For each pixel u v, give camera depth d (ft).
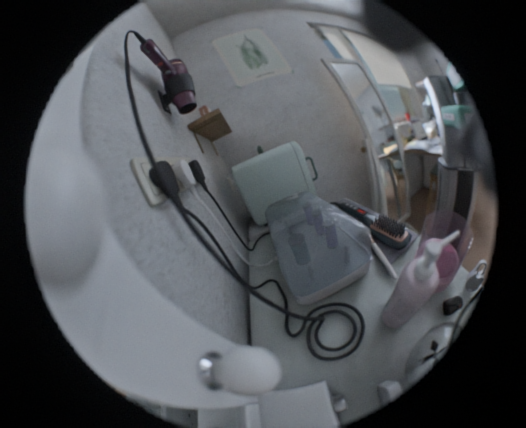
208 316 0.521
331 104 2.499
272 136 2.687
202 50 1.774
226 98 2.337
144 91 0.575
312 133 2.714
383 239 0.720
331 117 2.607
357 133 2.748
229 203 1.934
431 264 0.174
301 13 1.257
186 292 0.493
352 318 0.450
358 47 1.771
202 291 0.599
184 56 1.761
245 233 2.073
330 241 0.829
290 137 2.718
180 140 1.073
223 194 1.826
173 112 1.059
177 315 0.233
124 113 0.396
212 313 0.561
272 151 1.540
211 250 0.396
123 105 0.379
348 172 3.055
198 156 1.420
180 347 0.169
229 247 1.248
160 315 0.190
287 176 1.609
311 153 2.855
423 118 2.532
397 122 2.921
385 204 2.320
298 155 1.541
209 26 1.409
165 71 0.607
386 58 1.743
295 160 1.557
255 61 2.056
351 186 3.179
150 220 0.486
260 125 2.595
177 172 0.758
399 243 0.593
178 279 0.493
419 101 2.214
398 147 2.088
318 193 3.159
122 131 0.392
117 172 0.354
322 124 2.656
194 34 1.471
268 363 0.172
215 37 1.640
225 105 2.389
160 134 0.755
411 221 2.776
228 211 1.726
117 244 0.178
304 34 1.708
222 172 2.304
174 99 0.830
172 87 0.750
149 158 0.314
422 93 2.003
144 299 0.179
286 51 1.971
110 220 0.281
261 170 1.564
